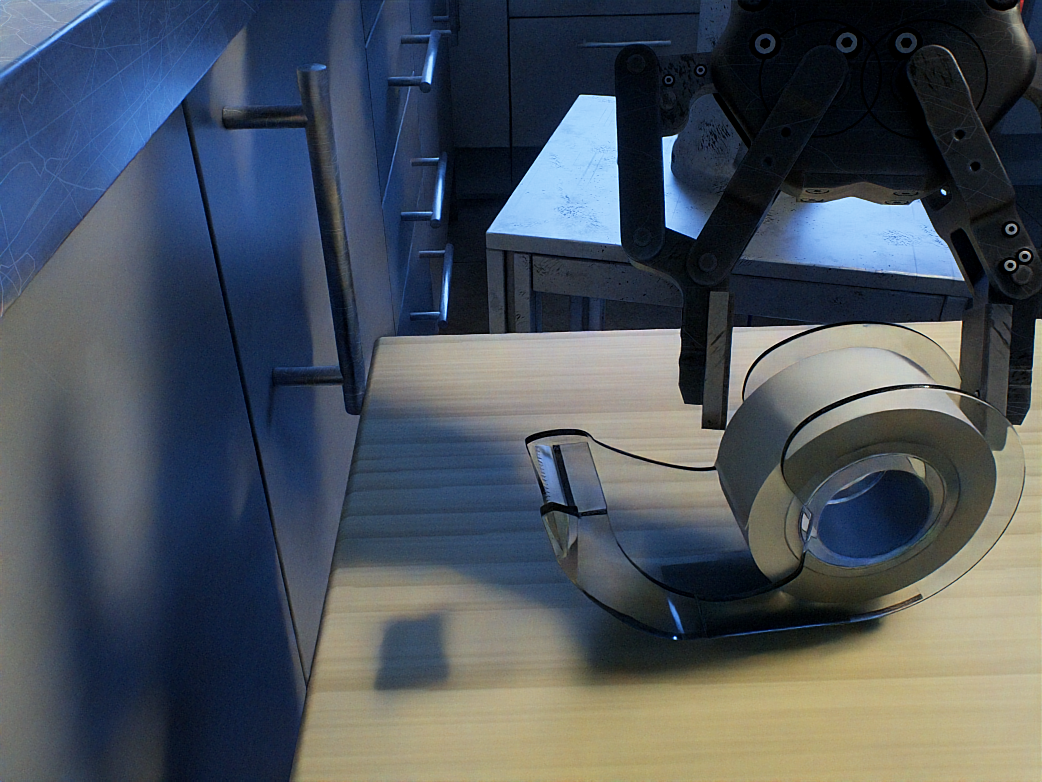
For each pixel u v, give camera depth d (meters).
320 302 0.596
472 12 2.086
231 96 0.414
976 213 0.251
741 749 0.244
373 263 0.834
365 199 0.798
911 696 0.256
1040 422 0.355
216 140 0.391
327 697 0.259
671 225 0.845
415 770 0.240
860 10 0.261
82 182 0.173
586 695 0.258
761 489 0.248
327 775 0.240
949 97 0.249
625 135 0.270
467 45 2.124
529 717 0.253
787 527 0.256
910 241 0.812
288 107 0.401
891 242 0.811
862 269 0.773
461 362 0.395
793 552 0.262
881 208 0.867
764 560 0.262
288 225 0.515
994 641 0.271
